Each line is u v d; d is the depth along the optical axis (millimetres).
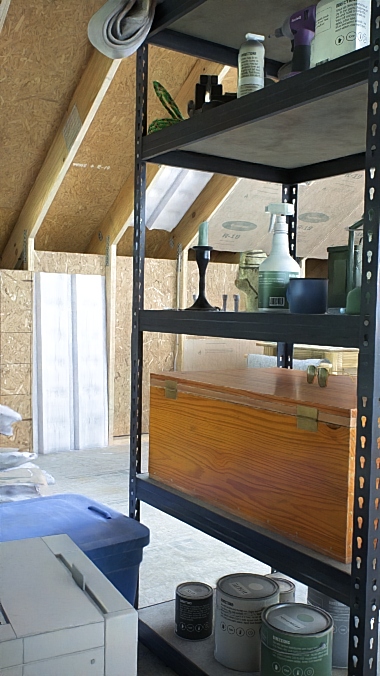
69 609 1157
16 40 3323
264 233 5156
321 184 4809
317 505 1380
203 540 2864
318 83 1321
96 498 3455
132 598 1838
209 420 1700
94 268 4717
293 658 1501
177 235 5093
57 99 3721
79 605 1173
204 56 2047
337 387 1666
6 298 4278
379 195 1192
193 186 4661
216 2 1773
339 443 1327
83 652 1111
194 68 3801
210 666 1709
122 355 4881
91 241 4957
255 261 1661
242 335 1531
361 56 1227
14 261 4577
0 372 4283
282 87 1407
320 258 5784
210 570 2537
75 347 4594
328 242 5585
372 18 1201
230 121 1559
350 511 1316
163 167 4131
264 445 1520
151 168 4215
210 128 1626
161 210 4801
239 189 4567
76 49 3472
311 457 1393
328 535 1355
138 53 1912
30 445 4423
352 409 1303
